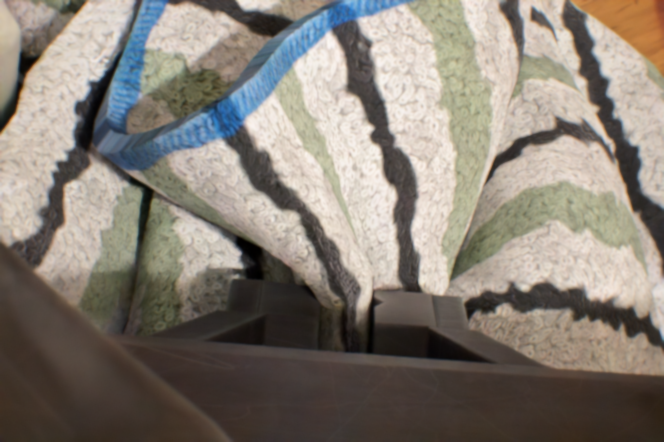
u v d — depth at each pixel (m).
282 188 0.197
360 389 0.156
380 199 0.218
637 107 0.277
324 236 0.201
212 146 0.195
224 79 0.232
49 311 0.054
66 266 0.212
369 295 0.211
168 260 0.225
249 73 0.203
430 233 0.225
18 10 0.257
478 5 0.228
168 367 0.157
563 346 0.223
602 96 0.281
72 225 0.215
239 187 0.197
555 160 0.237
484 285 0.224
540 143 0.242
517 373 0.163
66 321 0.054
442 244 0.230
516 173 0.239
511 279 0.222
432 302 0.210
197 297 0.220
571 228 0.228
